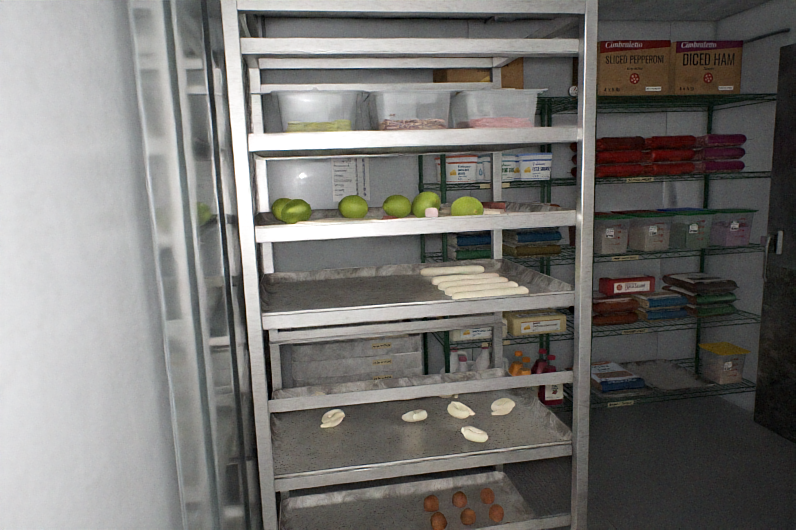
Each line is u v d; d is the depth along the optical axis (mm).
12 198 329
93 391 432
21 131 345
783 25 2885
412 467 1104
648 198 3437
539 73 3203
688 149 2921
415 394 1081
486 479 1646
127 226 542
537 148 3270
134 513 510
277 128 3010
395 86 1447
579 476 1144
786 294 2854
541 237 2845
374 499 1581
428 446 1213
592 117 1031
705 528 2234
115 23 544
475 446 1205
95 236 457
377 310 1043
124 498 486
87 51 465
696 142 2993
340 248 3166
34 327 346
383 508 1536
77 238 420
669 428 3094
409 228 1029
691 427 3096
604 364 3361
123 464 489
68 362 391
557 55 1046
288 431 1310
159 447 604
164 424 630
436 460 1112
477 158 2925
